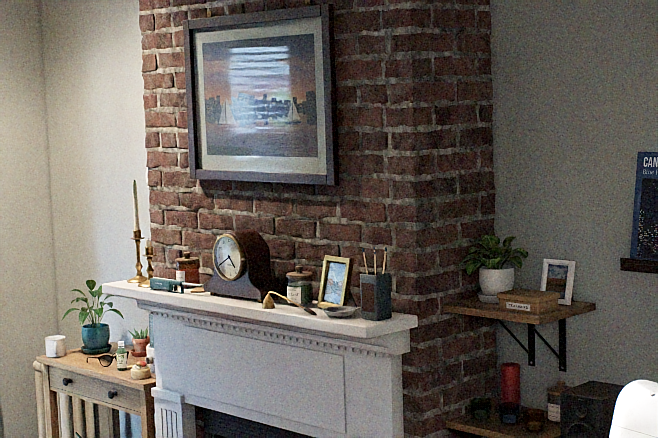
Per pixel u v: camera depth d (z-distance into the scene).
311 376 3.827
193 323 4.270
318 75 3.734
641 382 1.624
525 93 3.650
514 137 3.696
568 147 3.555
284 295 3.974
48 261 5.734
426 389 3.589
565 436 3.302
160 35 4.339
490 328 3.796
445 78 3.580
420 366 3.567
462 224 3.670
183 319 4.287
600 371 3.549
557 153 3.586
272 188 3.972
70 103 5.519
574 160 3.544
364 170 3.652
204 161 4.194
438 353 3.624
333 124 3.691
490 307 3.521
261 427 4.131
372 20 3.564
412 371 3.588
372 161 3.621
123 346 4.820
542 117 3.613
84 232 5.538
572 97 3.528
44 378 5.153
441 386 3.639
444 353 3.645
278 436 4.069
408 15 3.464
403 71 3.500
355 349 3.661
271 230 3.994
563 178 3.579
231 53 4.031
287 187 3.915
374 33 3.567
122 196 5.283
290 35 3.810
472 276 3.718
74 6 5.417
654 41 3.316
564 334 3.624
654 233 3.324
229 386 4.142
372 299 3.470
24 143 5.613
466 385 3.722
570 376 3.629
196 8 4.172
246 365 4.063
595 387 3.340
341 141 3.711
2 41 5.508
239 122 4.035
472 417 3.661
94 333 5.132
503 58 3.698
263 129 3.949
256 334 4.019
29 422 5.707
